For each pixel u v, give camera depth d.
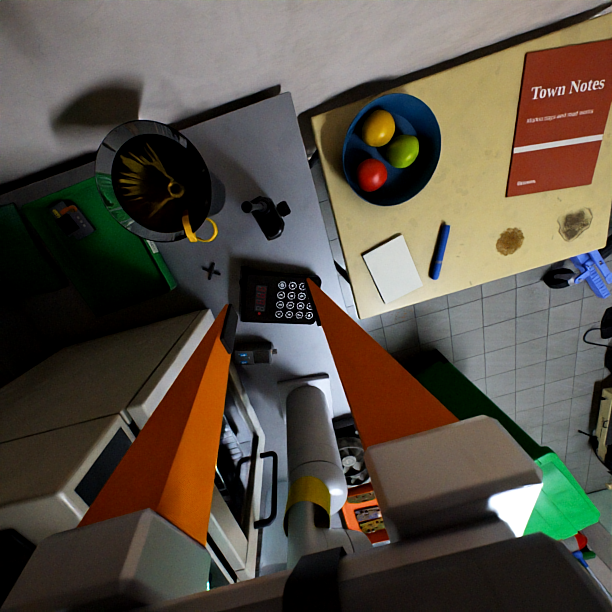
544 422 1.888
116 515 0.055
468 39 0.452
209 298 0.480
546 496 0.885
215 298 0.480
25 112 0.264
